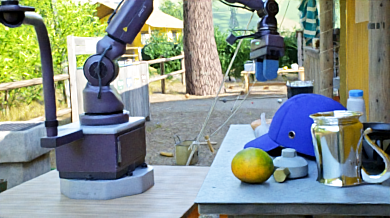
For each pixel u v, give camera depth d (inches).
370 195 38.39
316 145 41.42
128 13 56.99
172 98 433.69
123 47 57.90
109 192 55.51
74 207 53.50
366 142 45.48
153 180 60.20
